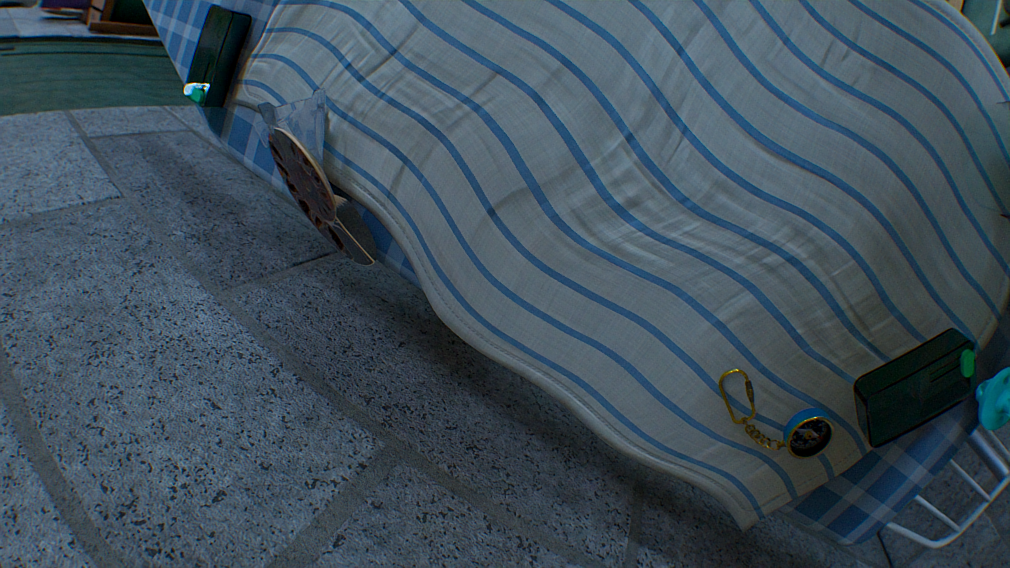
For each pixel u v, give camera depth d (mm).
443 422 370
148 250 341
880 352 213
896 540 457
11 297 192
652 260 253
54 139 368
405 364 413
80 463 159
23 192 269
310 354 358
